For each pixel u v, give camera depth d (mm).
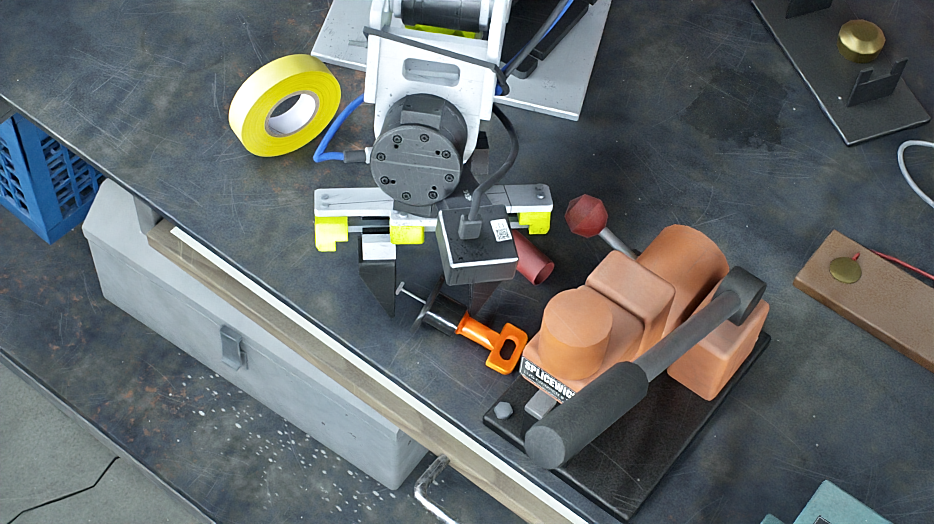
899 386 1065
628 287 937
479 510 1785
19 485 1953
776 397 1054
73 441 1994
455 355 1058
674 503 1002
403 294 1085
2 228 1977
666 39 1245
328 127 1170
